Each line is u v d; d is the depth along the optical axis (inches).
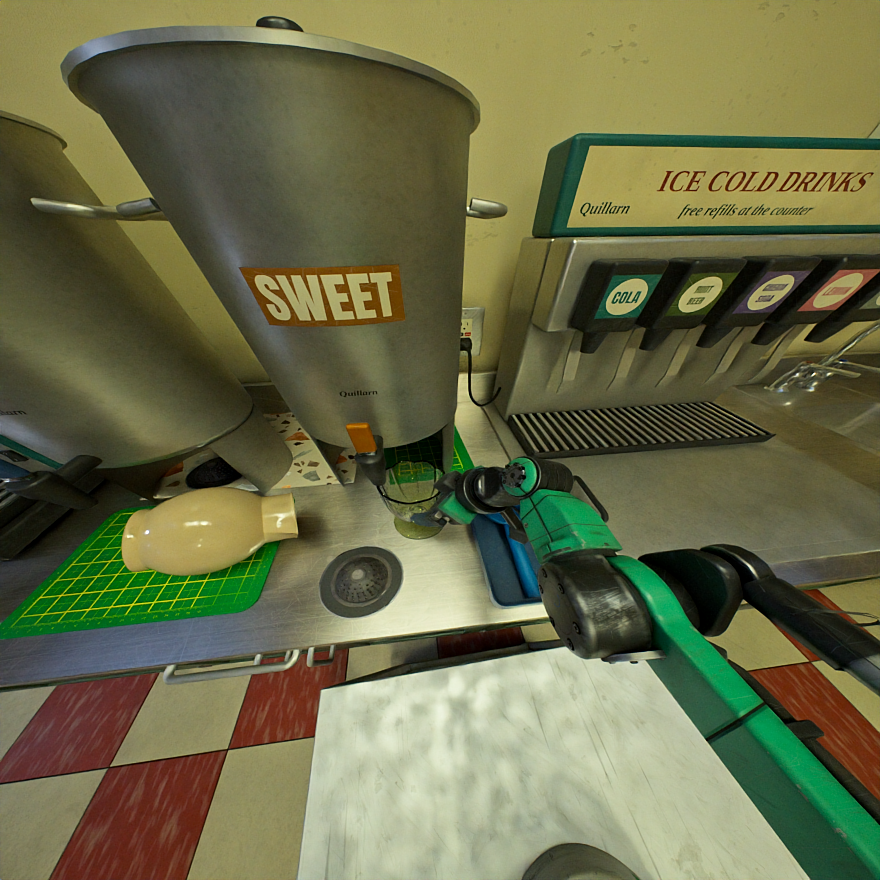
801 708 32.68
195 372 13.52
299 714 32.64
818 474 20.41
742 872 9.07
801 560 15.56
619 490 19.00
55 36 11.93
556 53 13.62
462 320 22.59
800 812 2.96
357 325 9.09
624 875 8.39
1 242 7.92
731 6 13.09
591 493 17.26
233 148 5.80
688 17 13.20
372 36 12.72
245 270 7.82
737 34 13.74
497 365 28.51
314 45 4.84
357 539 16.88
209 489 14.34
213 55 4.86
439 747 11.34
